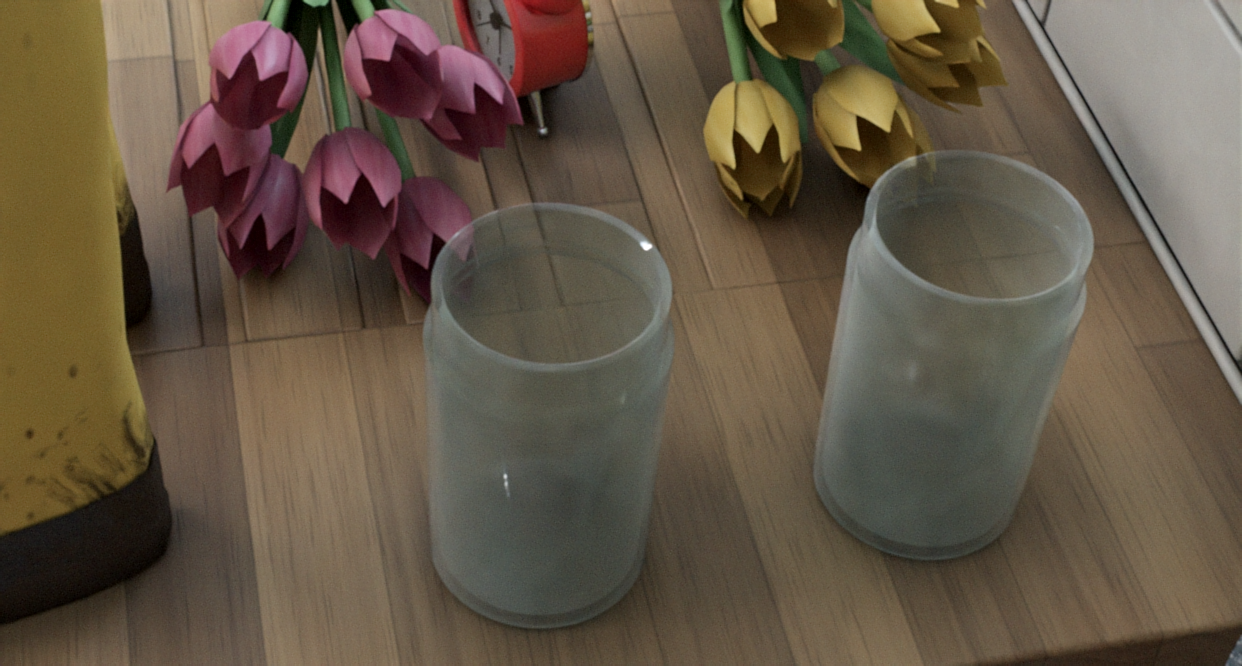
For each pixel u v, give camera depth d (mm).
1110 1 807
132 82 814
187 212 765
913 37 755
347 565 655
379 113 775
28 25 479
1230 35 719
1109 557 678
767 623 650
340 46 844
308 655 630
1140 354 745
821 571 666
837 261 769
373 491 677
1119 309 761
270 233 723
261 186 728
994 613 659
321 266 749
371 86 710
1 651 624
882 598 660
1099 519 689
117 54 826
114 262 563
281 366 713
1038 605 662
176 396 700
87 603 638
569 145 805
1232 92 720
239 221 722
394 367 716
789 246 773
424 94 707
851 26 814
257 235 755
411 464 686
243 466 681
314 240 758
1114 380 735
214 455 683
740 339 737
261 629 636
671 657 638
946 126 829
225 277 744
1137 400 729
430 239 722
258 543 659
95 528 621
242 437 689
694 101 829
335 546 660
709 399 715
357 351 720
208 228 762
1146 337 751
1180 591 670
